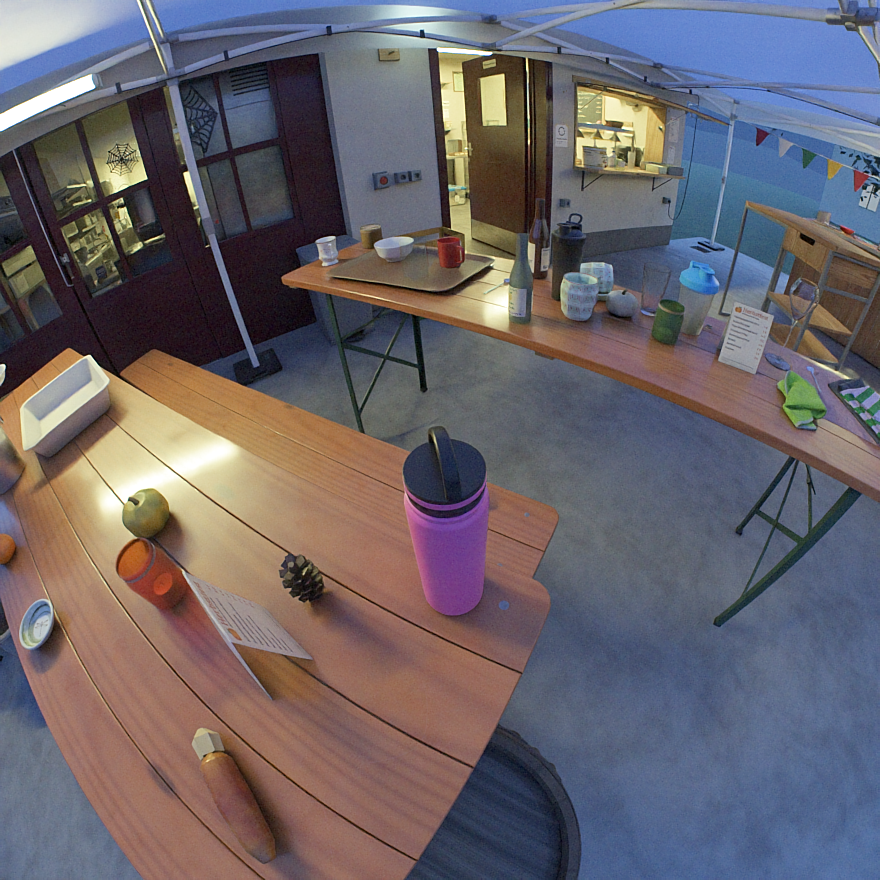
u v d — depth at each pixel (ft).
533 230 3.460
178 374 5.026
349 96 5.764
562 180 9.270
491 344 7.654
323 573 1.630
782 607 3.257
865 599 2.932
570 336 2.895
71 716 1.024
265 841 0.749
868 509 3.834
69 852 1.593
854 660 2.484
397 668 1.310
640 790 2.318
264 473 2.086
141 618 1.437
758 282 10.545
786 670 2.729
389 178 7.151
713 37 4.876
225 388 4.571
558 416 5.984
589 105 11.959
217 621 0.983
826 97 5.406
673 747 2.541
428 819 0.895
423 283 3.826
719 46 5.246
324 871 0.747
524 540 2.767
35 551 1.693
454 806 1.238
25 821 1.658
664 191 11.253
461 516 0.987
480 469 0.993
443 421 6.095
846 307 6.838
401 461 3.432
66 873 1.427
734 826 1.794
